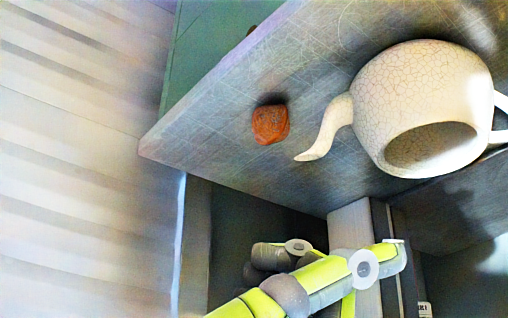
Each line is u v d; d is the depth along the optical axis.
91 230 0.583
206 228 0.678
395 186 0.550
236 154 0.479
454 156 0.353
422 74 0.284
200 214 0.683
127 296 0.574
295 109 0.407
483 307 0.808
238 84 0.376
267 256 0.202
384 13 0.302
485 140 0.303
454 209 0.624
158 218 0.662
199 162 0.494
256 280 0.212
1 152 0.535
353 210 0.580
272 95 0.389
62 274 0.529
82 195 0.593
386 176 0.525
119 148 0.669
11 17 0.615
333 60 0.348
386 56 0.303
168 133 0.442
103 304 0.544
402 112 0.291
